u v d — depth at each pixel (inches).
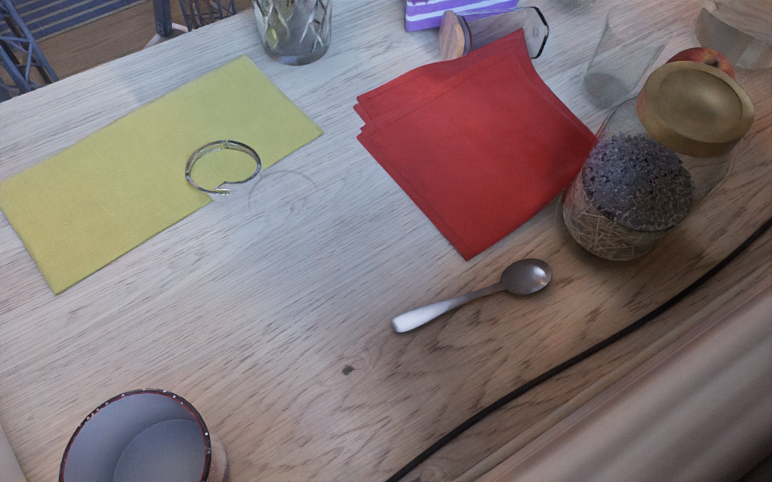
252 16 26.09
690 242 21.19
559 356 18.95
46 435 17.24
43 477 16.68
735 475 2.60
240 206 21.28
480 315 19.54
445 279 20.14
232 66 24.41
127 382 18.07
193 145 22.41
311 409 17.87
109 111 23.20
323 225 21.01
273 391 18.09
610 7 27.19
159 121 22.87
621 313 19.75
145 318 19.09
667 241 21.18
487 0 25.58
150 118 22.92
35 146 22.27
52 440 17.18
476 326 19.35
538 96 24.09
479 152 22.62
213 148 22.09
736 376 2.77
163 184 21.50
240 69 24.34
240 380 18.22
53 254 19.93
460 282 20.11
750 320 2.93
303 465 17.09
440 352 18.88
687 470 2.56
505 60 24.12
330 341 18.93
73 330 18.81
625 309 19.83
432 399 18.14
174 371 18.29
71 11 73.23
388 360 18.69
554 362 18.85
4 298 19.26
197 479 16.75
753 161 23.09
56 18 72.54
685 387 2.73
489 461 14.72
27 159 21.96
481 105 23.78
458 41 23.00
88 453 15.08
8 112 23.02
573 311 19.73
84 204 20.98
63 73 68.51
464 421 17.85
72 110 23.17
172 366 18.36
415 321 19.10
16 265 19.85
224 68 24.34
